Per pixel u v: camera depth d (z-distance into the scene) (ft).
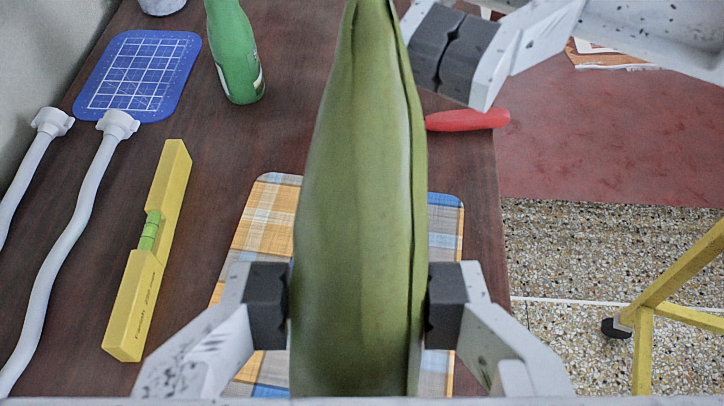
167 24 2.332
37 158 1.791
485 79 0.408
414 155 0.352
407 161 0.351
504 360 0.332
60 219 1.702
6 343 1.451
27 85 1.941
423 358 1.405
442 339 0.407
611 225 4.656
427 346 0.412
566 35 0.463
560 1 0.423
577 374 3.872
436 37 0.422
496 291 1.527
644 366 3.244
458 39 0.419
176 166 1.683
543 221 4.691
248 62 1.848
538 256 4.477
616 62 5.969
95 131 1.939
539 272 4.385
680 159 5.107
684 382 3.823
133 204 1.734
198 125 1.950
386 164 0.343
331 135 0.347
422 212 0.370
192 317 1.491
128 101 2.023
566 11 0.428
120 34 2.281
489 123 1.859
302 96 2.036
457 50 0.414
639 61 5.978
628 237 4.578
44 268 1.538
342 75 0.342
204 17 2.359
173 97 2.033
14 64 1.868
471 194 1.740
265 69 2.136
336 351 0.372
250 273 0.406
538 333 4.066
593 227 4.646
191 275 1.572
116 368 1.405
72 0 2.179
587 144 5.240
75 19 2.207
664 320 4.114
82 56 2.272
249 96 1.970
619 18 0.493
